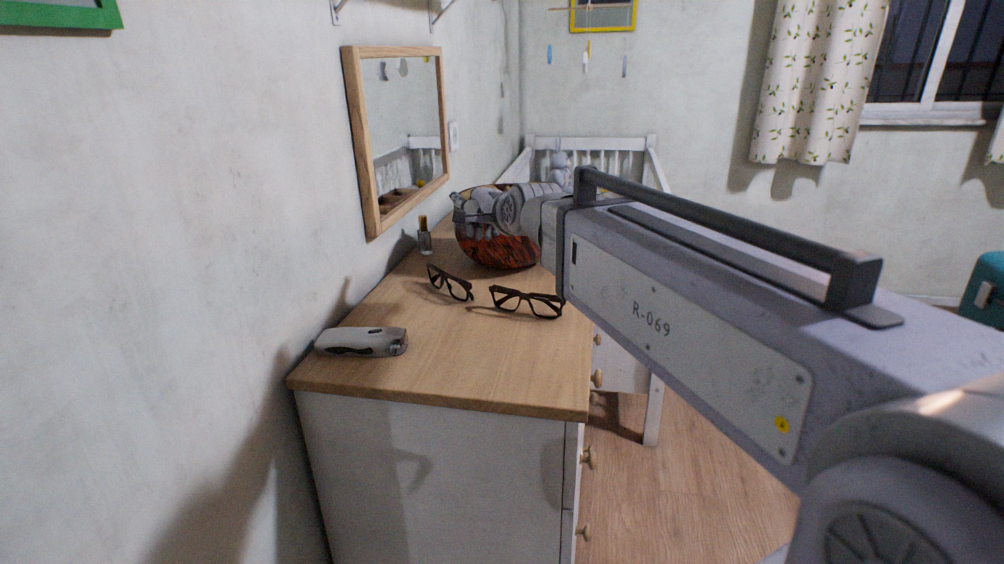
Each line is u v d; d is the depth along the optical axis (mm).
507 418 699
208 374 609
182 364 569
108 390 484
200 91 570
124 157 485
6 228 392
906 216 2469
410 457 769
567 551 786
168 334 548
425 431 741
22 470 414
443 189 1460
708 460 1713
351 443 782
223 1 595
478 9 1712
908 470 177
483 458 739
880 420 197
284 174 729
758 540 1432
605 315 430
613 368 1707
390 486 805
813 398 249
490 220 709
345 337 787
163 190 530
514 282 1022
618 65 2454
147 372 525
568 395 683
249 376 682
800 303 280
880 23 2052
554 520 762
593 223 434
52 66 417
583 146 2585
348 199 917
